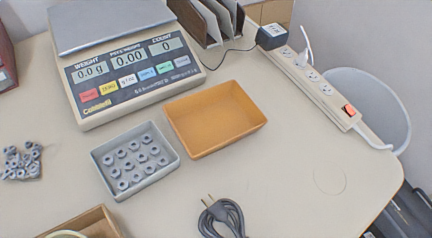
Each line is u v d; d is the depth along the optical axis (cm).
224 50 59.6
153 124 42.4
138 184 36.0
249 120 48.1
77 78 41.9
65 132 42.3
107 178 38.3
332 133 49.0
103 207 31.0
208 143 44.3
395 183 43.5
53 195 35.5
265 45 55.0
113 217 34.9
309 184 42.0
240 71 56.1
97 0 51.6
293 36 125.3
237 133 46.2
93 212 31.1
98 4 50.6
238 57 58.7
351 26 96.0
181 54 49.5
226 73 55.2
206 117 47.4
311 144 46.9
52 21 46.0
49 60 52.1
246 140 45.9
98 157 40.0
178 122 46.1
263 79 55.4
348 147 47.4
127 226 34.7
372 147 48.0
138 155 40.4
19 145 39.4
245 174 41.9
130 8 50.5
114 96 43.3
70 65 42.1
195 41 60.5
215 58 57.6
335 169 44.2
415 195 81.2
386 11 80.7
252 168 42.7
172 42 49.6
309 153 45.6
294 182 41.9
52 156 39.3
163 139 41.5
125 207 36.3
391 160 46.6
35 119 42.9
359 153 46.8
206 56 57.7
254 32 65.4
